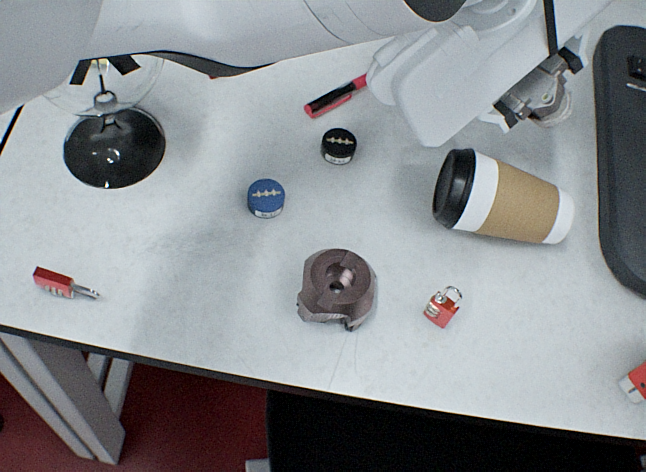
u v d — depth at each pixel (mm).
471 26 448
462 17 457
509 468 760
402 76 452
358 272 494
